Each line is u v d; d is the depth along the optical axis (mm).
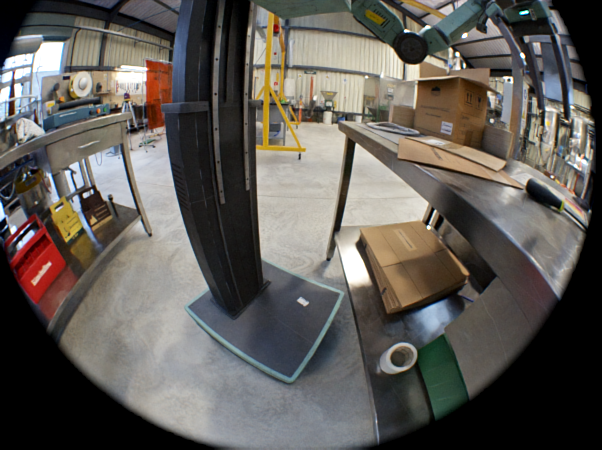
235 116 338
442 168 240
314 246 1107
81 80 534
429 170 234
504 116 703
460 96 429
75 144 417
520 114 357
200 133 278
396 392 128
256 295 526
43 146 243
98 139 550
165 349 334
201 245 337
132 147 3020
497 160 271
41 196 399
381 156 384
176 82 260
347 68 6901
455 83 434
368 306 474
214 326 383
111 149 2511
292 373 258
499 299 58
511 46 114
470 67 6258
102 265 590
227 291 403
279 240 1151
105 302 387
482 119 447
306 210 1511
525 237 62
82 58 2202
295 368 275
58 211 421
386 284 510
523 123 552
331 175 2248
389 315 420
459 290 418
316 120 7439
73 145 405
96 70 2898
